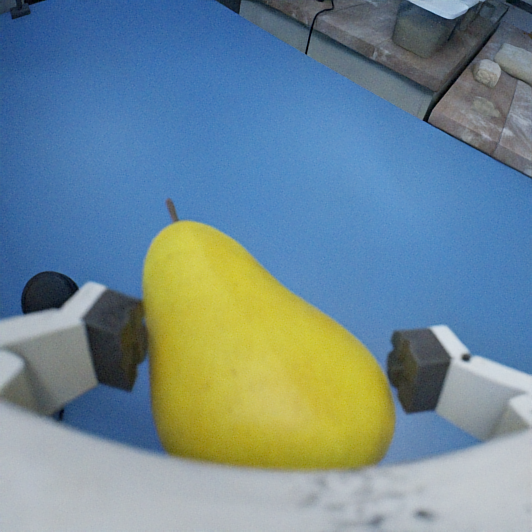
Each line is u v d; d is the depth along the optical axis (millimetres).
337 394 51
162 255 69
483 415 53
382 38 944
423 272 426
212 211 380
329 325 71
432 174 610
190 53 640
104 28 576
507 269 471
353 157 577
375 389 59
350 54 960
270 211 421
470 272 448
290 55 787
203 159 442
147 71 537
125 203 321
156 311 56
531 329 386
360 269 398
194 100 534
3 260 152
